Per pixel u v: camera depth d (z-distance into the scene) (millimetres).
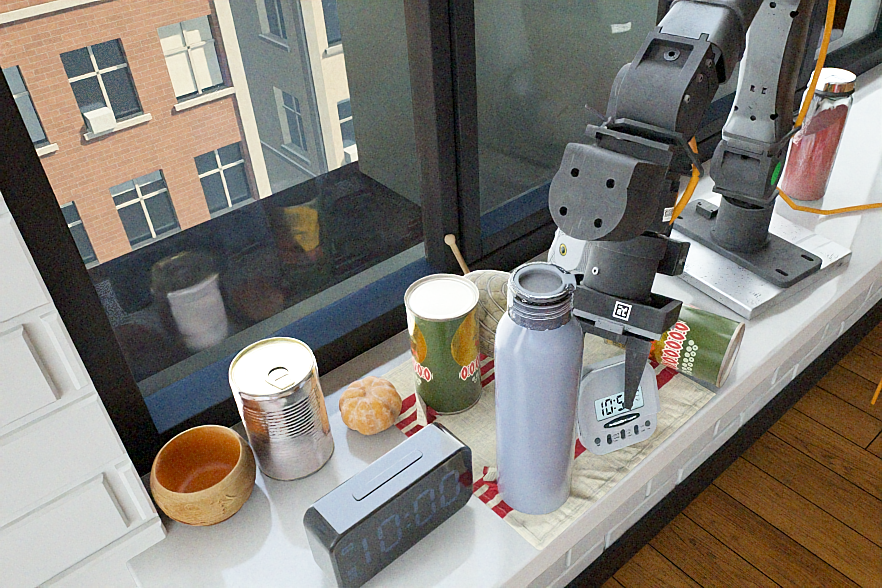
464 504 606
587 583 1328
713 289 812
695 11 536
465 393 687
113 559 578
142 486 568
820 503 1509
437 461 554
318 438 637
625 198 481
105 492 546
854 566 1388
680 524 1491
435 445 567
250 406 590
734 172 783
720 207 850
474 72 708
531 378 503
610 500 625
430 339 641
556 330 493
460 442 571
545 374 499
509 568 564
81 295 545
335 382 745
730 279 821
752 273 827
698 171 552
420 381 687
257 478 650
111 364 588
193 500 572
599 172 491
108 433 524
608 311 565
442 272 831
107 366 586
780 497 1528
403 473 547
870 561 1394
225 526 610
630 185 482
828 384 1784
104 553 573
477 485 627
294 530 603
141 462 652
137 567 582
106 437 525
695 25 529
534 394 512
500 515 603
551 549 588
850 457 1599
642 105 532
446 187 764
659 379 720
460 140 739
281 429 605
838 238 902
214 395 690
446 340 640
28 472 495
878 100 1232
